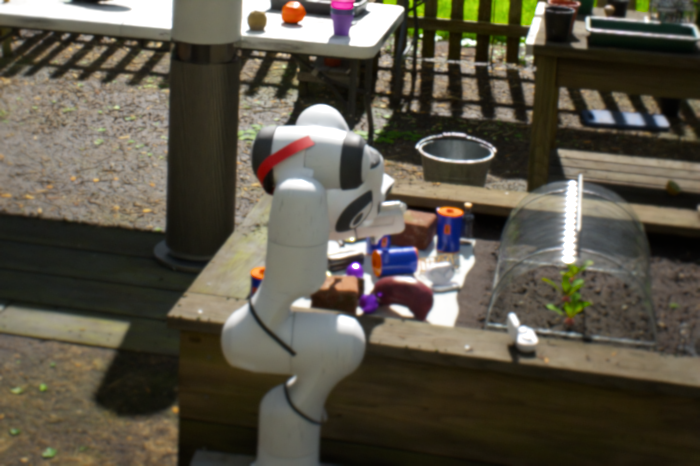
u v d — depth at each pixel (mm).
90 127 6349
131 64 7533
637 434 2716
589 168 5222
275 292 2463
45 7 5224
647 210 3635
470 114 6870
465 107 7003
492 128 6640
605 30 4941
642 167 5260
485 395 2765
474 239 3566
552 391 2735
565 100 7222
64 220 5164
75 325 4275
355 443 2842
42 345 4135
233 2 4634
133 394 3847
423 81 7479
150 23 5039
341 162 2496
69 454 3524
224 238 4782
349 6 4966
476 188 3744
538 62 4766
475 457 2791
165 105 6759
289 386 2537
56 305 4417
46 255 4817
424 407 2795
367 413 2821
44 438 3594
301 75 7016
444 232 3447
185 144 4690
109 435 3630
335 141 2515
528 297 3216
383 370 2798
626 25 4929
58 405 3771
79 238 4988
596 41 4747
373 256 3297
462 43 8349
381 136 6435
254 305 2491
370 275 3294
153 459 3521
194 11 4600
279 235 2450
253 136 6302
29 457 3499
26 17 5085
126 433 3644
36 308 4386
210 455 2782
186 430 2910
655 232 3551
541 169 4828
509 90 7380
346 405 2827
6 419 3679
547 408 2744
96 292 4528
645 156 6319
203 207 4739
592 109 7086
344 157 2498
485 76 7641
